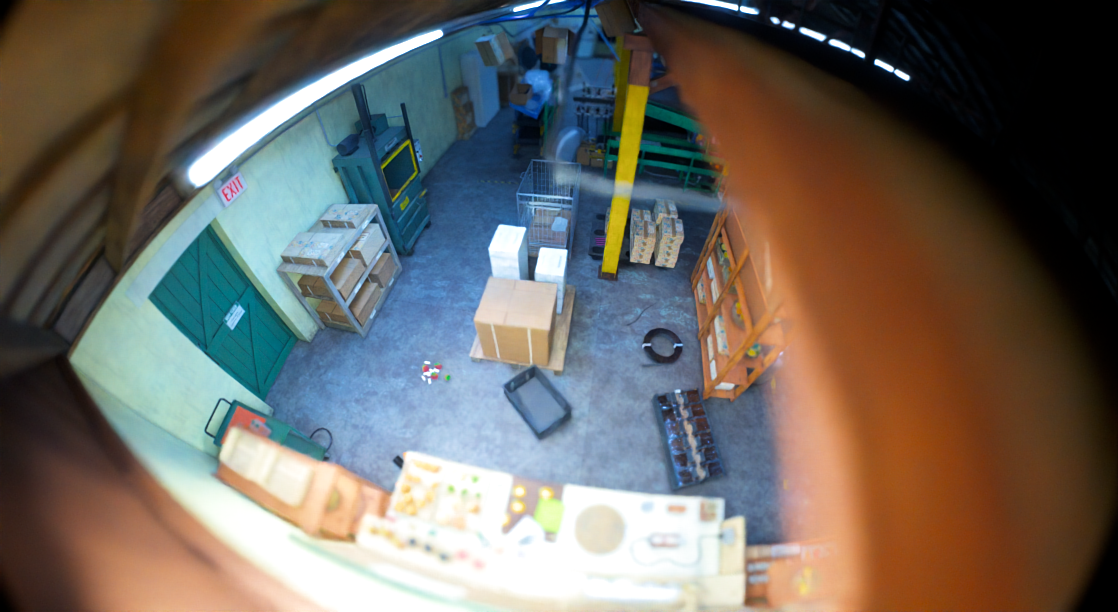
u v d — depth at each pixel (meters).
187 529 0.535
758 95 0.493
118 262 1.205
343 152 3.569
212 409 2.400
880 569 0.148
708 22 0.979
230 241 2.532
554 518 2.020
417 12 1.541
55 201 0.323
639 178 6.243
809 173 0.358
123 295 1.433
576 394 3.537
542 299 3.324
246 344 3.073
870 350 0.239
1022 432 0.067
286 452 1.632
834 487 0.246
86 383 0.946
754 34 0.939
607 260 4.335
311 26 0.965
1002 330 0.099
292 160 3.113
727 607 1.344
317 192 3.649
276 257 3.182
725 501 2.755
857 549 0.184
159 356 1.812
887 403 0.205
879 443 0.203
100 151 0.441
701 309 4.089
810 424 0.315
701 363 3.733
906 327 0.195
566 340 3.810
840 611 0.165
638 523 1.985
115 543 0.243
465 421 3.348
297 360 3.751
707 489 2.848
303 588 0.566
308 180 3.447
